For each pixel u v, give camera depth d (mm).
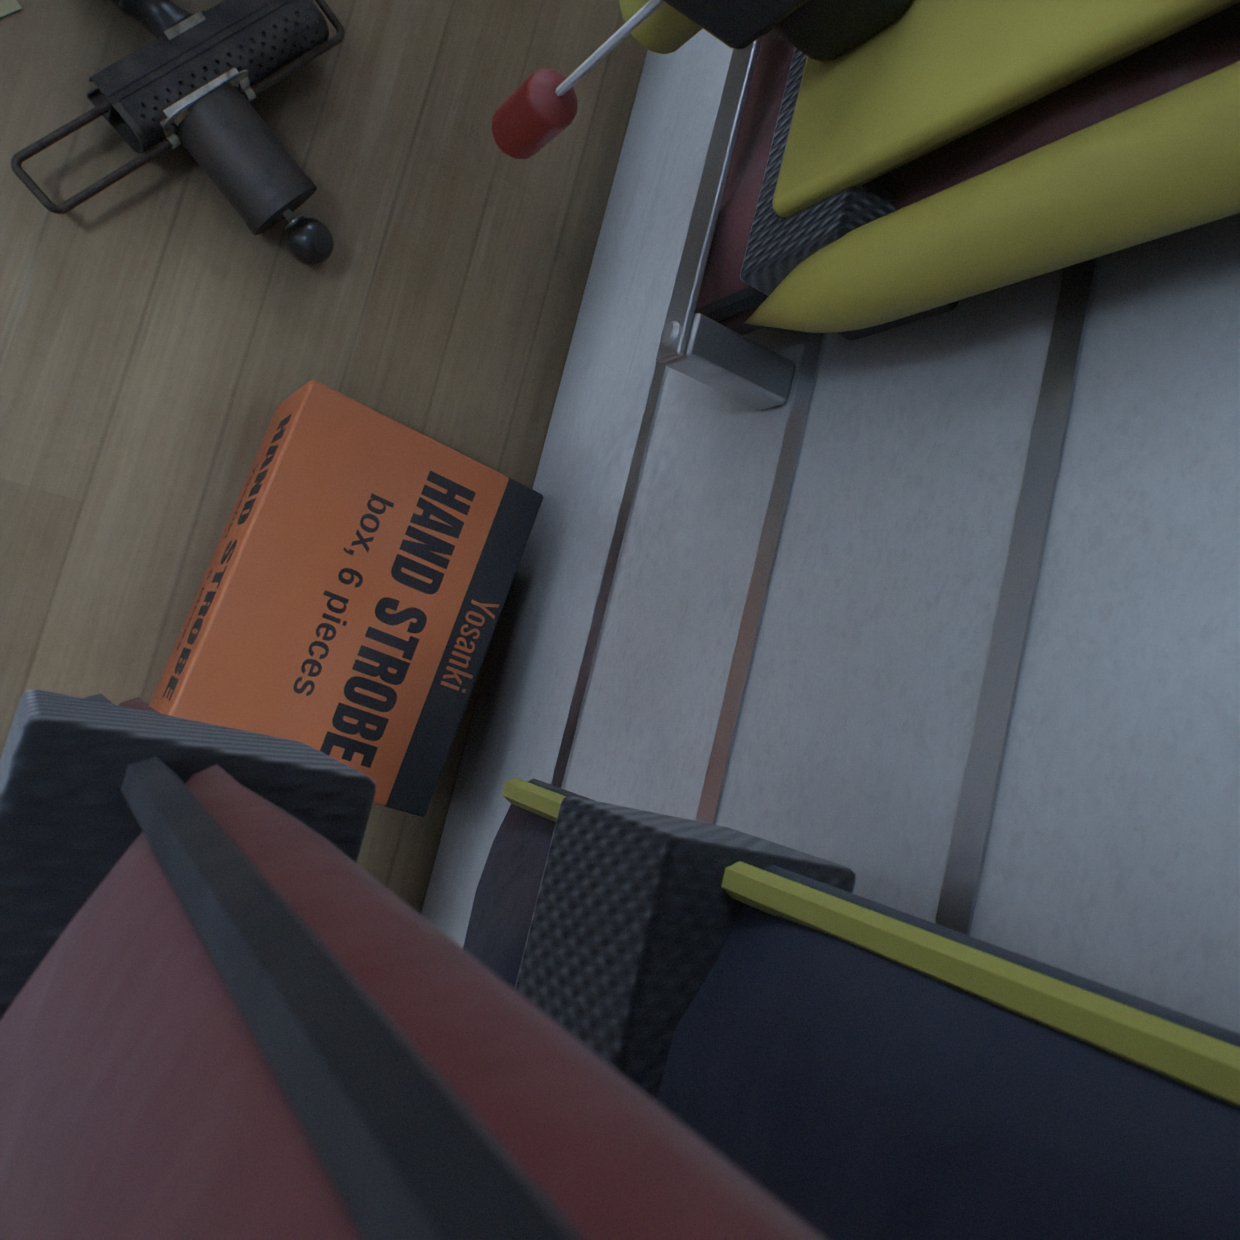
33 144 381
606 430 455
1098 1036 124
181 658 395
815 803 281
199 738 152
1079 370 246
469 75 490
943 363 286
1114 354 238
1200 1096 113
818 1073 151
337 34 439
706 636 346
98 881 135
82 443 407
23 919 131
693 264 328
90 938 100
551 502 484
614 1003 185
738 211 327
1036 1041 130
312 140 452
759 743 307
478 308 494
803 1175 146
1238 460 206
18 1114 90
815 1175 145
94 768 135
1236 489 205
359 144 463
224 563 397
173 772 136
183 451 426
